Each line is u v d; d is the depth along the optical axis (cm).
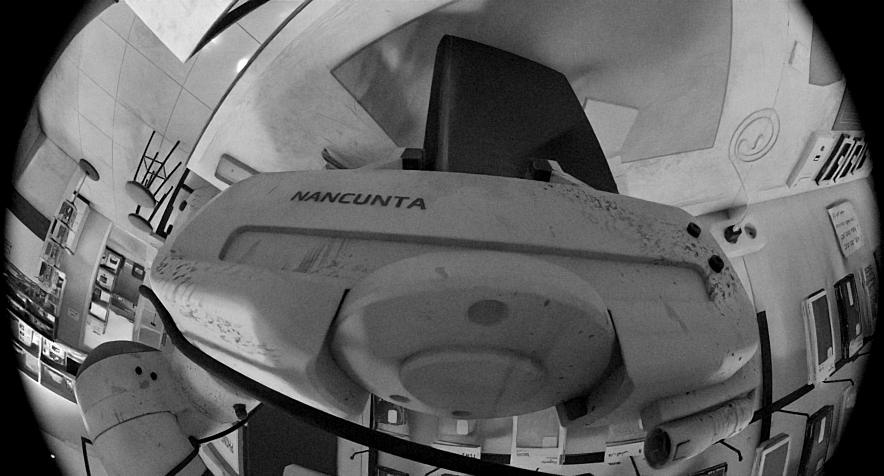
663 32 15.7
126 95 69.2
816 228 20.2
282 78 25.2
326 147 36.2
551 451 36.3
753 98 16.2
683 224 7.6
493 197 8.0
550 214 7.5
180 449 9.4
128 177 138.2
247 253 6.4
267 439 48.6
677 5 12.0
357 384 6.8
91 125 67.0
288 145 35.7
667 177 36.3
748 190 32.5
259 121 30.7
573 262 6.4
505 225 7.0
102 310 268.6
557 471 41.0
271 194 8.2
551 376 5.4
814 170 15.5
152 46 53.6
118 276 346.8
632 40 18.2
